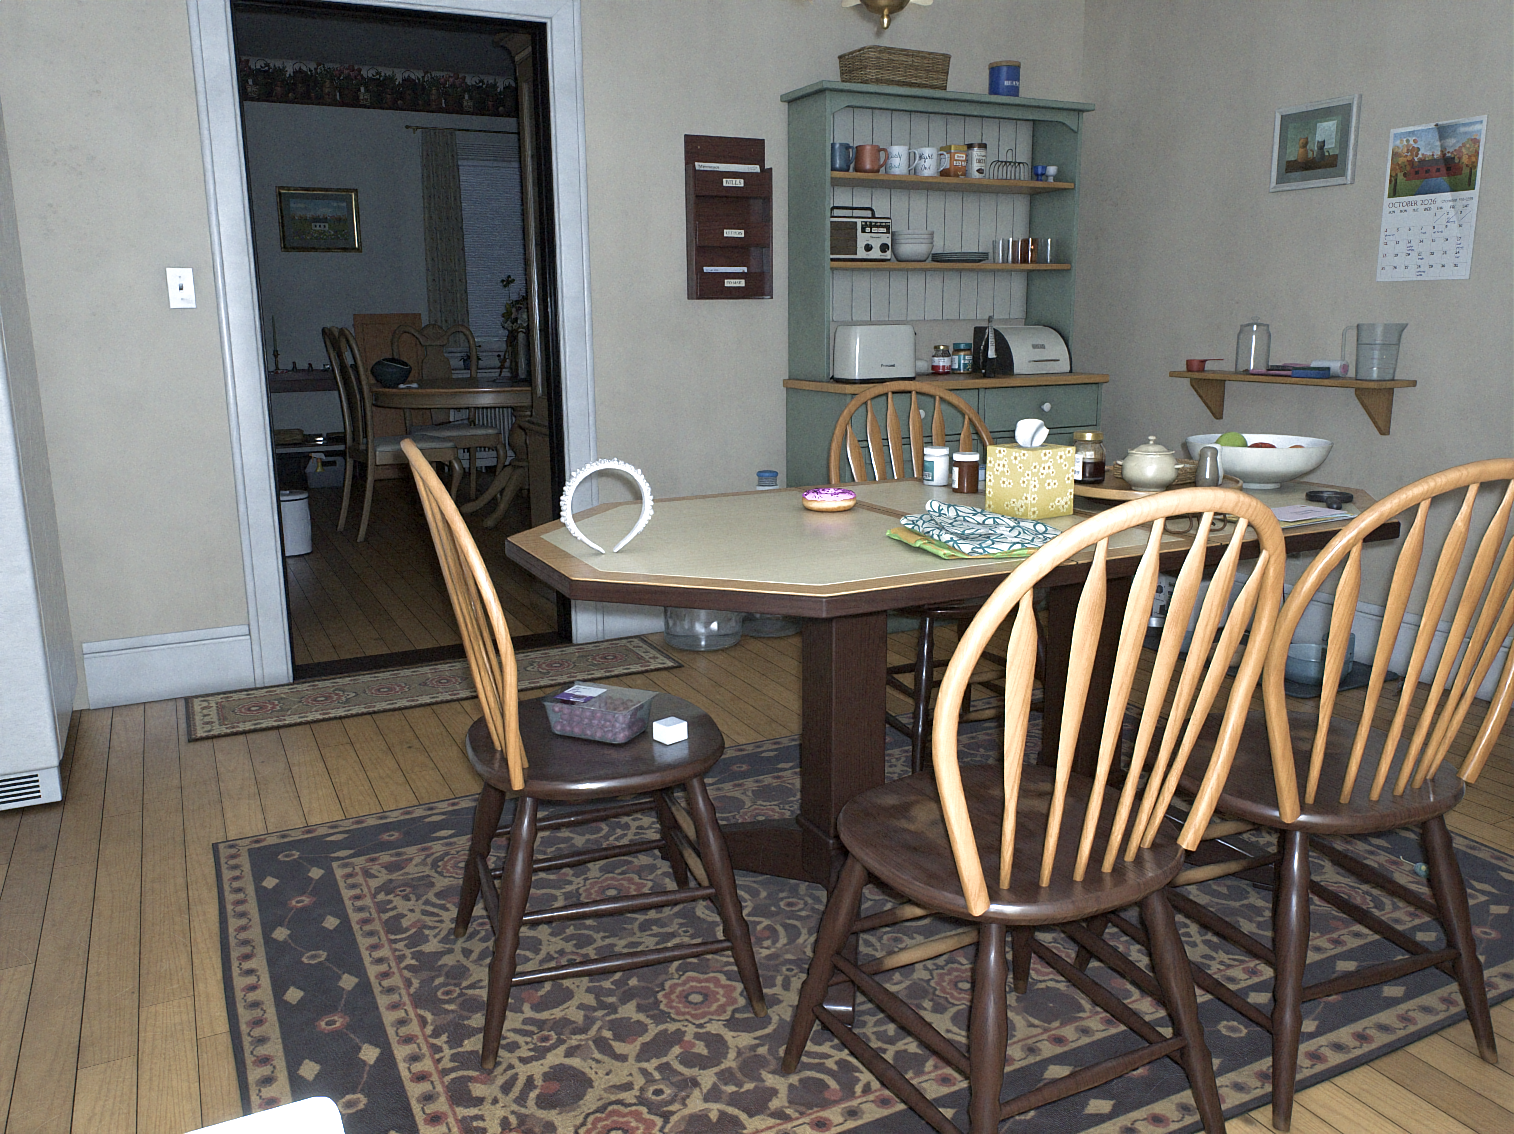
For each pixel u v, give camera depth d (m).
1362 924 2.170
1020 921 1.389
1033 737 3.132
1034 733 3.162
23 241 3.183
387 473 8.183
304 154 7.829
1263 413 4.015
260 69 7.625
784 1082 1.742
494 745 1.882
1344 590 1.496
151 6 3.216
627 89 3.836
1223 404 4.156
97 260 3.267
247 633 3.606
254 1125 0.306
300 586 4.989
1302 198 3.798
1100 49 4.517
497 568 5.302
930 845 1.538
